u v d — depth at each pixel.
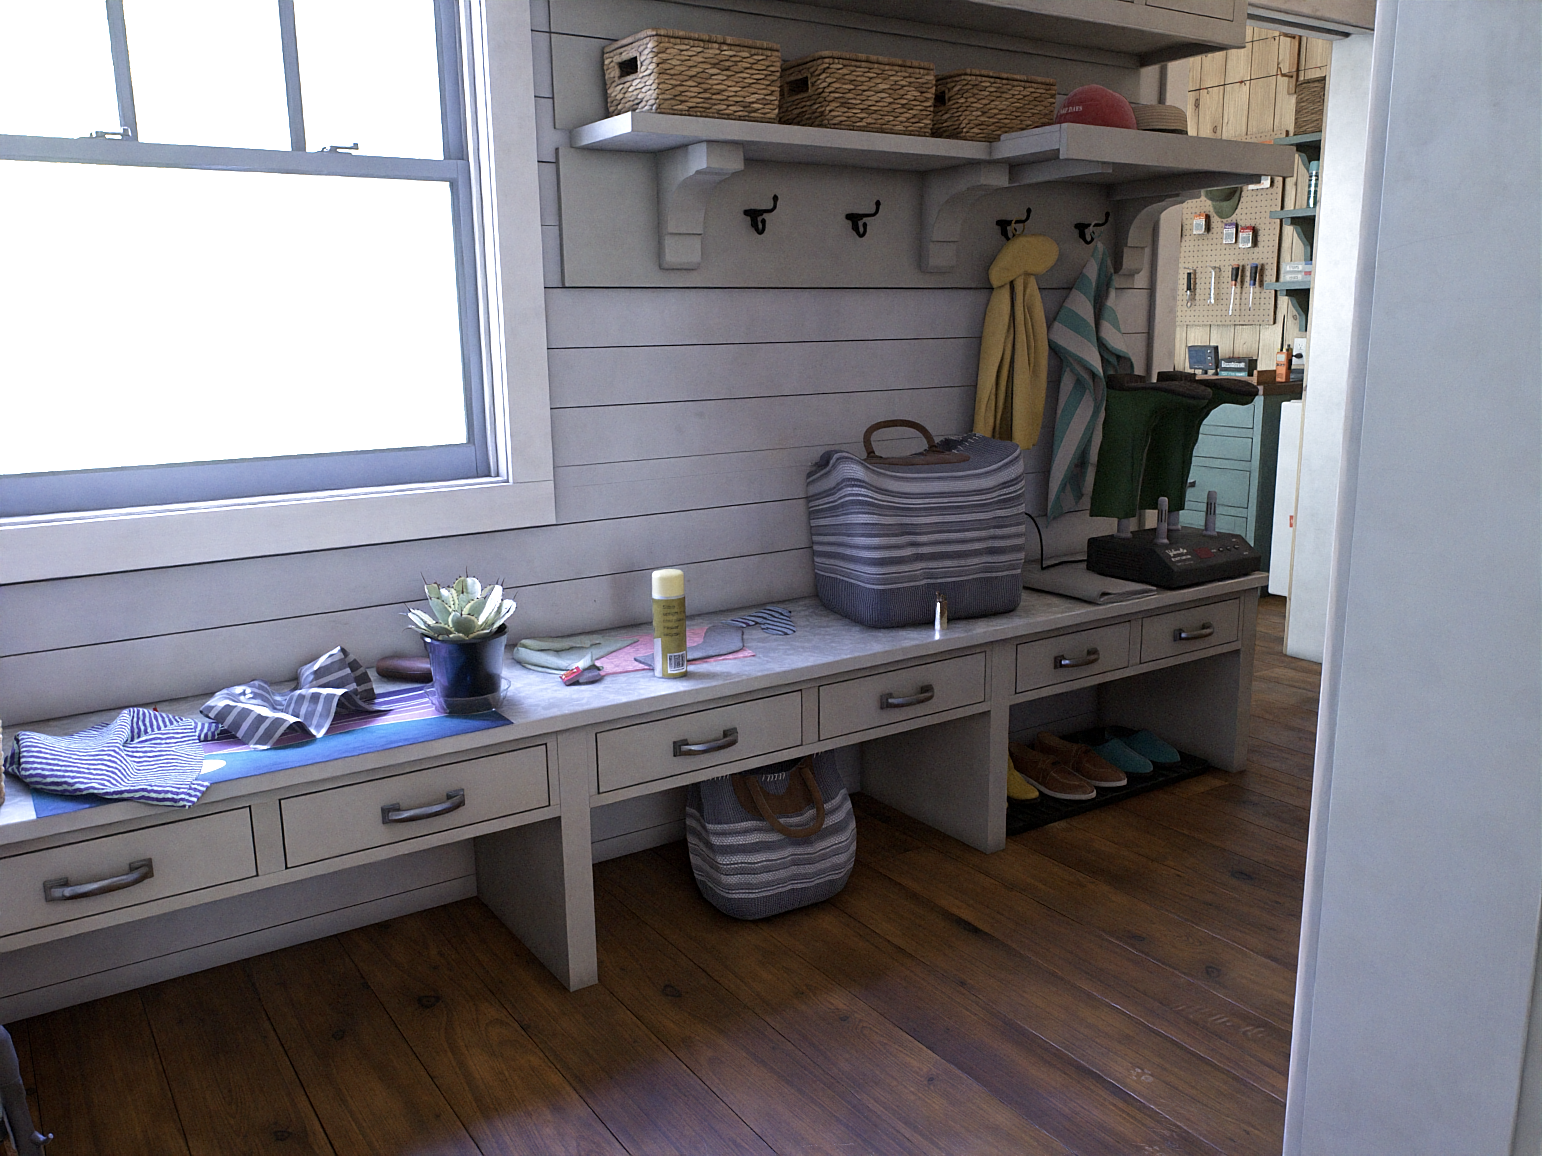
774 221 2.749
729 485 2.822
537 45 2.411
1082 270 3.298
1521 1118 0.866
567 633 2.658
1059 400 3.289
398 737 2.016
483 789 2.095
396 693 2.257
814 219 2.806
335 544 2.337
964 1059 2.036
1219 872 2.703
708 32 2.597
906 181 2.930
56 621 2.118
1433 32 0.818
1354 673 0.923
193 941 2.333
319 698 2.056
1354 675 0.923
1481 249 0.810
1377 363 0.878
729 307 2.745
